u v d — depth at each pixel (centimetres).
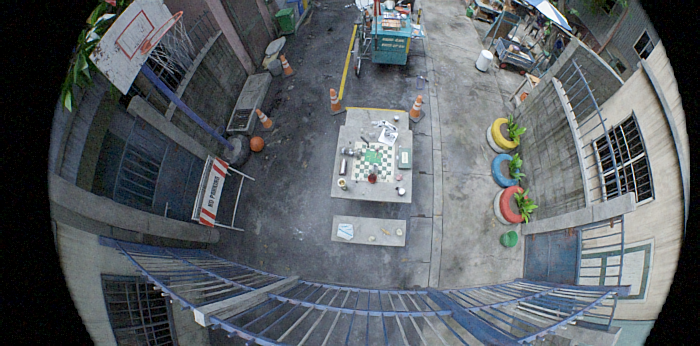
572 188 168.5
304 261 266.2
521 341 71.1
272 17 346.4
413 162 306.6
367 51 378.5
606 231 170.1
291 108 338.6
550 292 148.5
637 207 102.2
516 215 248.7
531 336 71.1
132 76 71.9
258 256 266.6
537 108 239.0
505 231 272.5
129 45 53.8
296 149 315.1
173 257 157.3
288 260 266.2
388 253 269.3
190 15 176.3
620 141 145.9
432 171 302.2
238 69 313.6
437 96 342.9
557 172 199.6
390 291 239.5
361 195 219.7
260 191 295.8
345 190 220.4
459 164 305.1
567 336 103.1
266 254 267.9
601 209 115.2
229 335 69.1
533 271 222.9
